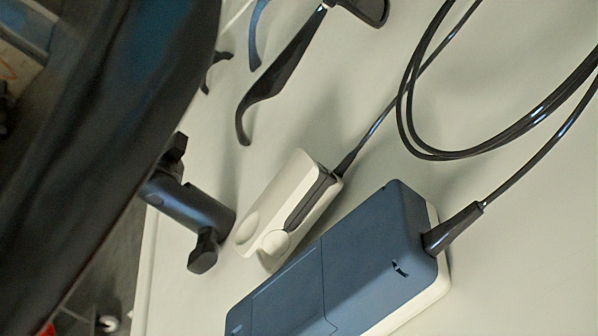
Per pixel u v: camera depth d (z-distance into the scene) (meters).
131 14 0.100
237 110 0.611
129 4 0.100
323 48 0.636
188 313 0.569
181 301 0.588
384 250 0.378
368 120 0.522
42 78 7.808
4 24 8.054
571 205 0.351
